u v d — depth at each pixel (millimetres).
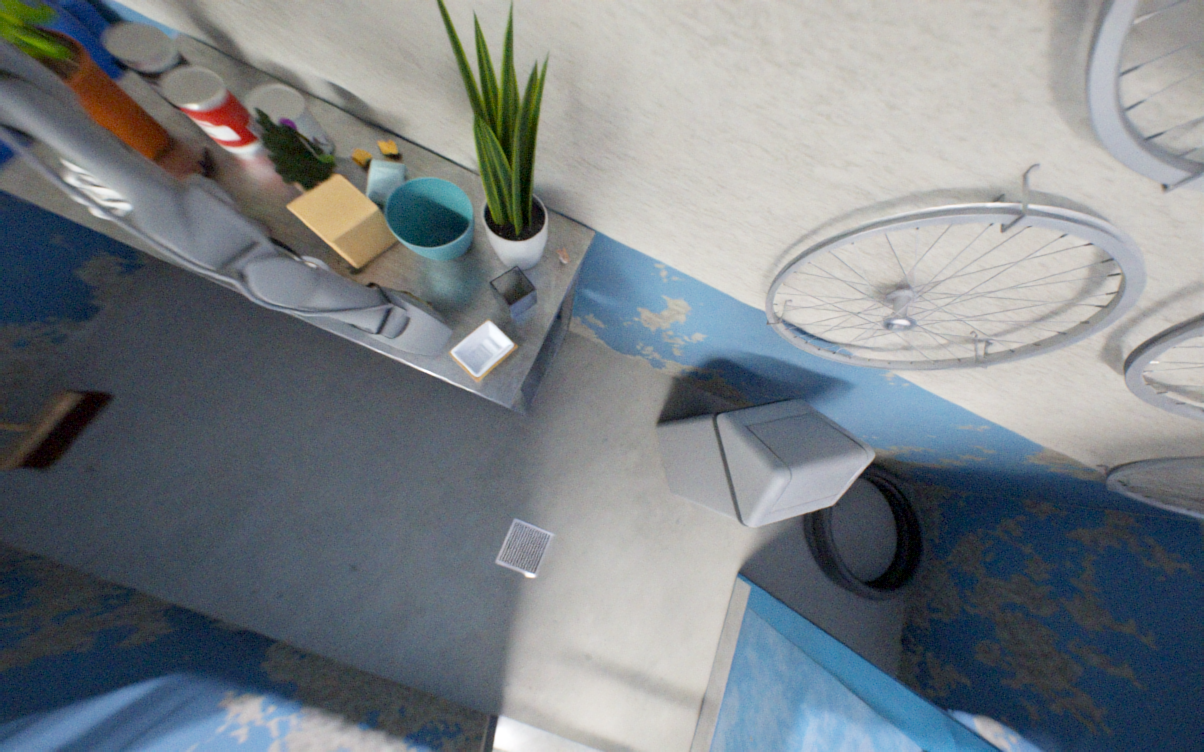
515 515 1448
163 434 1290
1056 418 862
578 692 1334
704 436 1157
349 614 1261
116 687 879
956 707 1362
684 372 1618
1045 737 1142
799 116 477
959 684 1381
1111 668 1081
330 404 1421
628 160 653
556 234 853
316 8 615
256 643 1158
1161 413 714
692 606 1491
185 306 1410
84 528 1182
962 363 719
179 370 1350
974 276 595
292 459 1347
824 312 835
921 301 652
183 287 1426
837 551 1538
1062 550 1276
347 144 806
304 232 736
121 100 638
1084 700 1102
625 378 1696
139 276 1405
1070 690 1134
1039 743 1148
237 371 1387
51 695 811
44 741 734
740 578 1516
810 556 1648
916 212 488
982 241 535
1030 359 718
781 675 1132
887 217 511
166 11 768
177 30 811
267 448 1341
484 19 521
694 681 1420
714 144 560
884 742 816
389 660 1249
